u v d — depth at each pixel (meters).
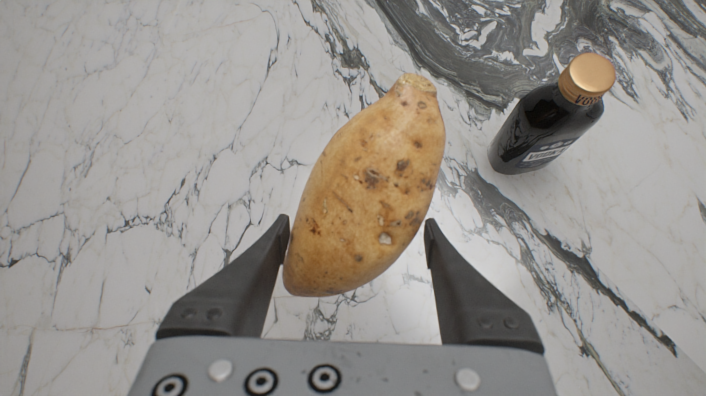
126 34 0.461
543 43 0.445
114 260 0.390
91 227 0.399
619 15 0.452
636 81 0.429
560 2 0.459
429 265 0.182
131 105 0.436
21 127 0.431
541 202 0.396
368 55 0.446
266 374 0.100
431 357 0.106
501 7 0.459
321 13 0.462
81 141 0.425
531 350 0.121
